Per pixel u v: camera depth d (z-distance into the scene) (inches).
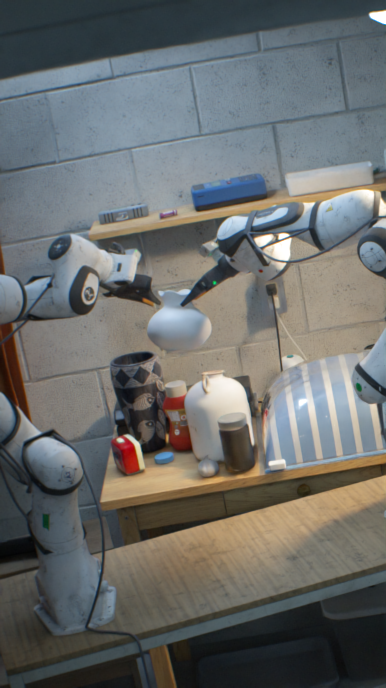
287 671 163.33
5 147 148.96
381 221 118.38
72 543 119.45
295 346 160.43
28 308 124.83
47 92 147.58
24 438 117.40
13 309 116.74
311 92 150.56
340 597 157.76
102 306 156.37
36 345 157.07
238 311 158.33
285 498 142.46
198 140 151.08
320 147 152.86
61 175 150.81
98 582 120.73
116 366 145.99
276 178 153.48
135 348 158.47
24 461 115.50
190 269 156.02
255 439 149.11
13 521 164.06
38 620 120.75
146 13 22.56
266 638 171.83
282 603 119.98
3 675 150.58
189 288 156.81
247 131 151.32
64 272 123.31
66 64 22.74
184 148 151.22
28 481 114.41
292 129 151.83
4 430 113.32
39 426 160.46
